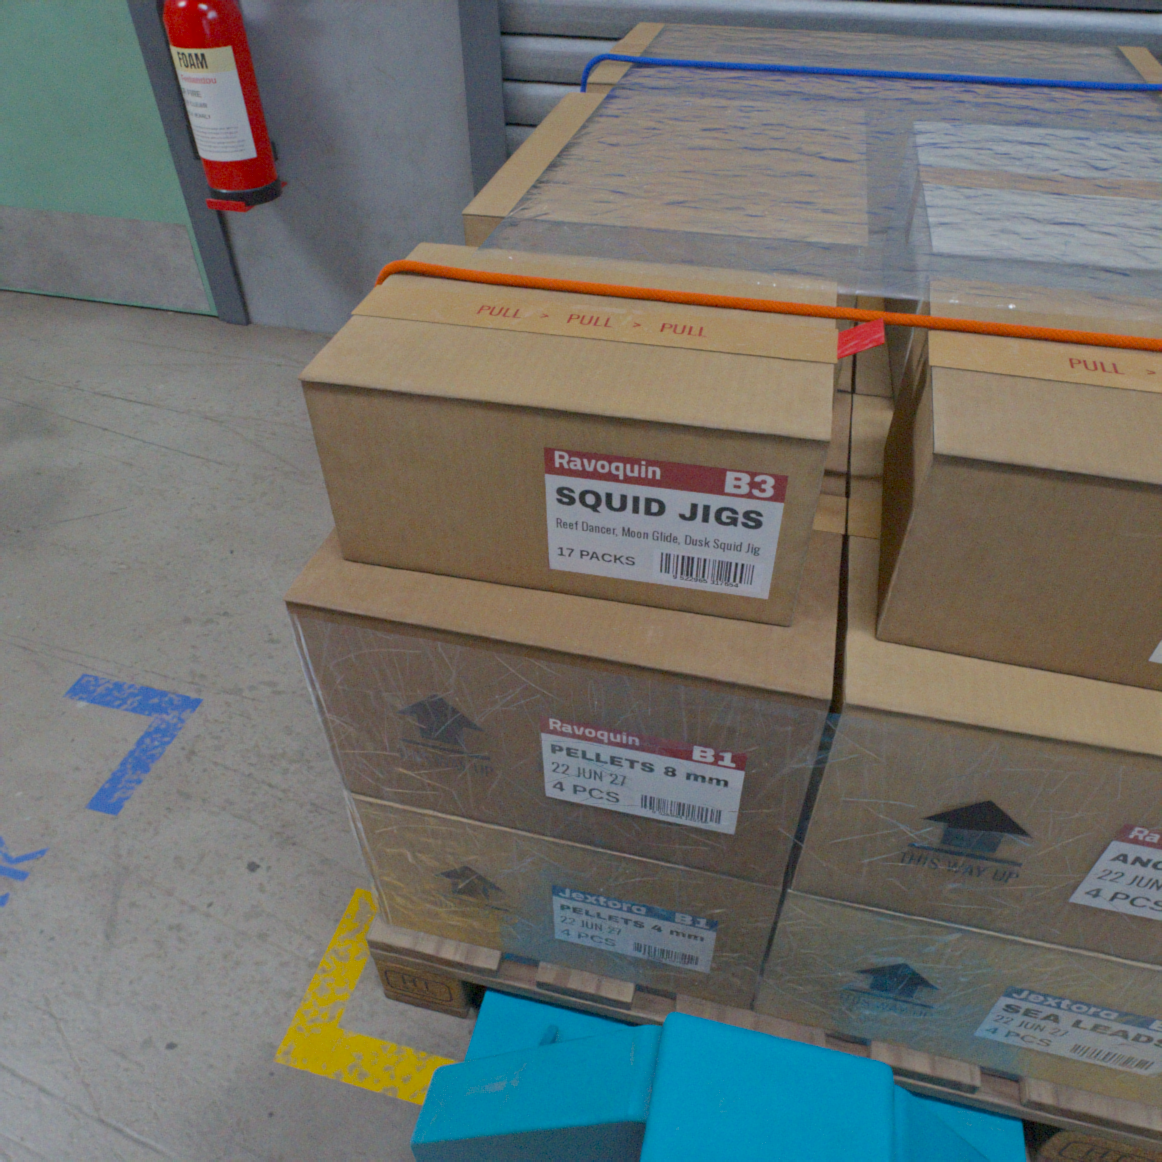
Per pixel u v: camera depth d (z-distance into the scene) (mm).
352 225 2057
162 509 1731
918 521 541
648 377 566
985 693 576
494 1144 698
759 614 616
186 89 1776
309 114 1916
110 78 1980
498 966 927
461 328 617
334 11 1770
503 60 1681
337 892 1140
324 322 2248
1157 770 551
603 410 538
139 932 1102
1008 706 568
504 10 1626
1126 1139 833
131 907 1126
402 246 2060
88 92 2015
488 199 803
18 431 1937
